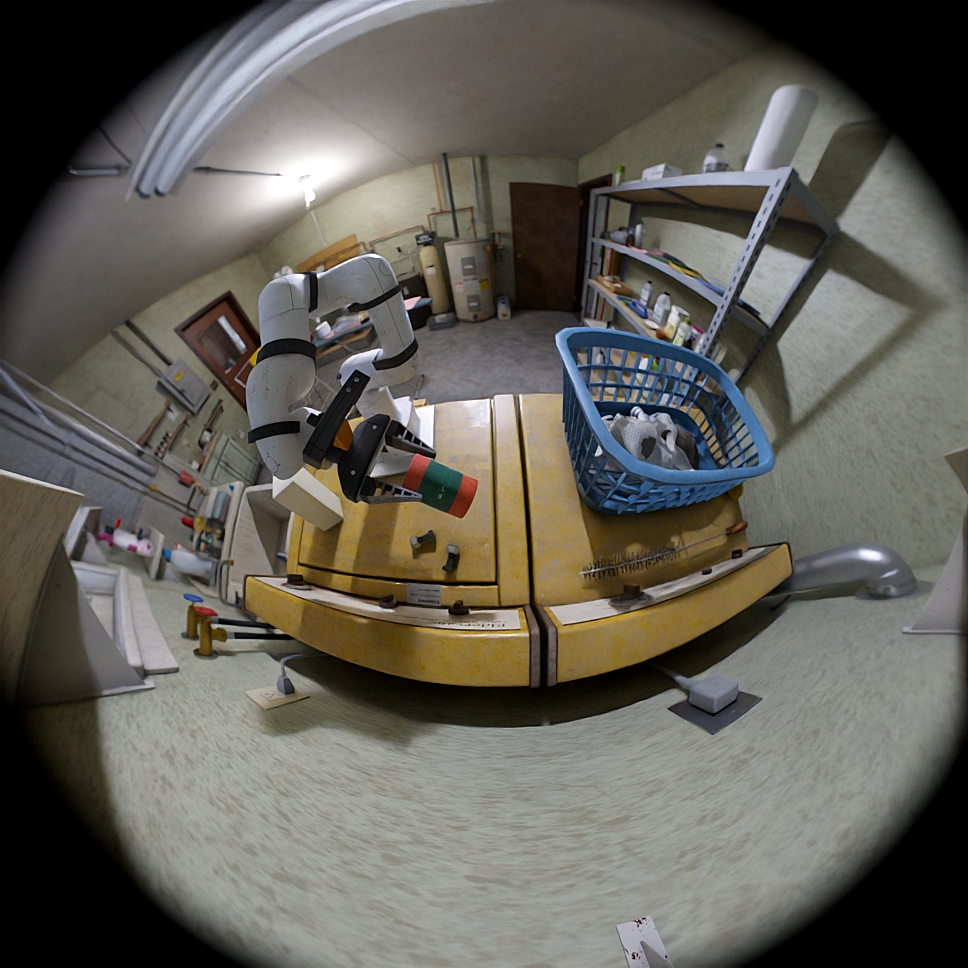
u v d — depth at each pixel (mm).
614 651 250
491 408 657
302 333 188
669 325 723
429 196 1026
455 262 1747
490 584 487
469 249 1572
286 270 1218
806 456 255
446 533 514
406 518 534
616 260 1038
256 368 147
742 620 346
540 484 549
